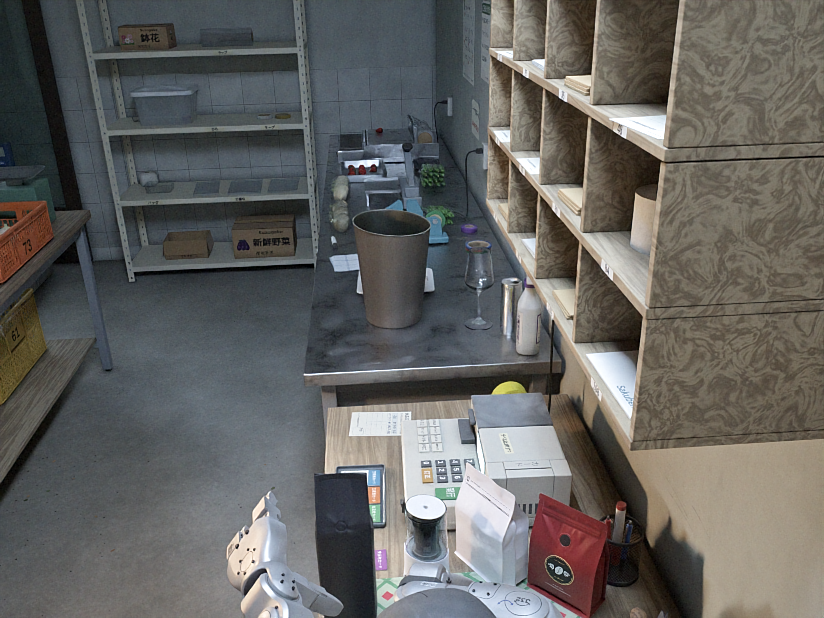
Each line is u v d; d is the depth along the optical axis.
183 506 2.774
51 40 4.575
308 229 5.183
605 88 0.845
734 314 0.723
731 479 1.115
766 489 1.017
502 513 1.307
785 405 0.770
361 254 2.152
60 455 3.084
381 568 1.410
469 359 2.026
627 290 0.761
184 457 3.053
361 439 1.800
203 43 4.646
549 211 1.134
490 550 1.336
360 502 1.209
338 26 4.664
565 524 1.284
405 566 1.359
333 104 4.854
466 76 3.537
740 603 1.107
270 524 0.918
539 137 1.311
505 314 2.121
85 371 3.730
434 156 4.062
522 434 1.569
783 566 0.984
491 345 2.097
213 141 4.893
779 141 0.655
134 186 4.888
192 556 2.536
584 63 1.049
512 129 1.301
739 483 1.091
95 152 4.866
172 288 4.683
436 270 2.621
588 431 1.840
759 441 0.787
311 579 2.430
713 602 1.197
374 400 2.098
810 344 0.742
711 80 0.629
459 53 3.738
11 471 2.992
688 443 0.781
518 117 1.294
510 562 1.328
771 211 0.682
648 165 0.886
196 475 2.942
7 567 2.508
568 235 1.152
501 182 1.568
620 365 0.915
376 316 2.202
